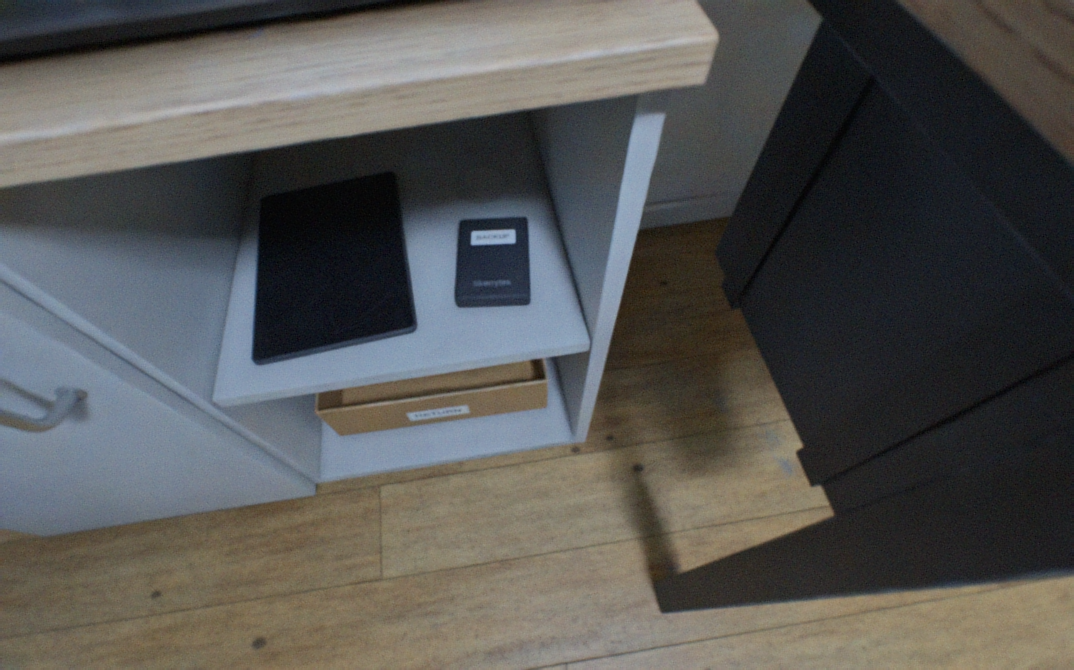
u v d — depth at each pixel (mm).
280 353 513
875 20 202
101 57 240
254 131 225
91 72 233
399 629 700
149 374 433
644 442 814
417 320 533
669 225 1045
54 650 713
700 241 1019
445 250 580
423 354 512
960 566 195
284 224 606
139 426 474
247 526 786
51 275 337
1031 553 166
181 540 781
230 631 712
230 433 546
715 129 863
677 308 941
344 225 599
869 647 654
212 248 547
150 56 237
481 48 222
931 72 181
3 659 711
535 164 644
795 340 398
